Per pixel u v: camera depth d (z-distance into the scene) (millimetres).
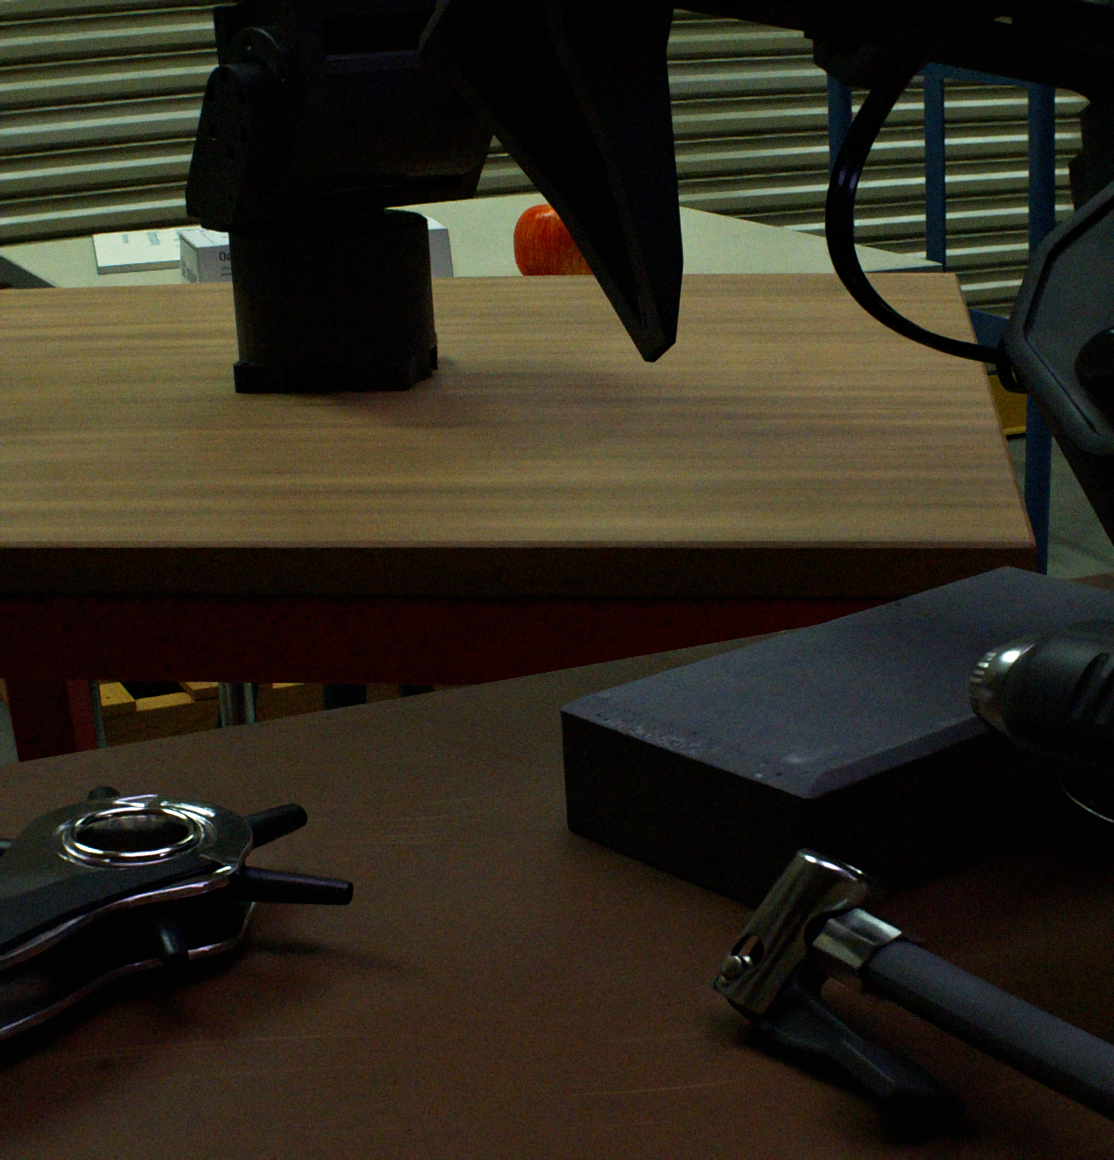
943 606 359
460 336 760
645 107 343
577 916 303
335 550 517
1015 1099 249
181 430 636
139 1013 278
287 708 2478
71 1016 277
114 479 583
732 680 328
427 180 683
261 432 629
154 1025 274
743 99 3441
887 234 3630
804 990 262
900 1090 237
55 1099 256
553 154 371
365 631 526
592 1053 265
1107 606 356
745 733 307
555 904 307
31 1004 268
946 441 591
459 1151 243
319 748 368
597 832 326
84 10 2980
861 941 254
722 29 3389
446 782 352
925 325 755
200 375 713
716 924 299
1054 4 389
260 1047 269
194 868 284
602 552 509
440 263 1595
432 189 678
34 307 862
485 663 525
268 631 529
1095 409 279
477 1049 267
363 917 304
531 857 323
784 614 511
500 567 513
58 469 596
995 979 279
